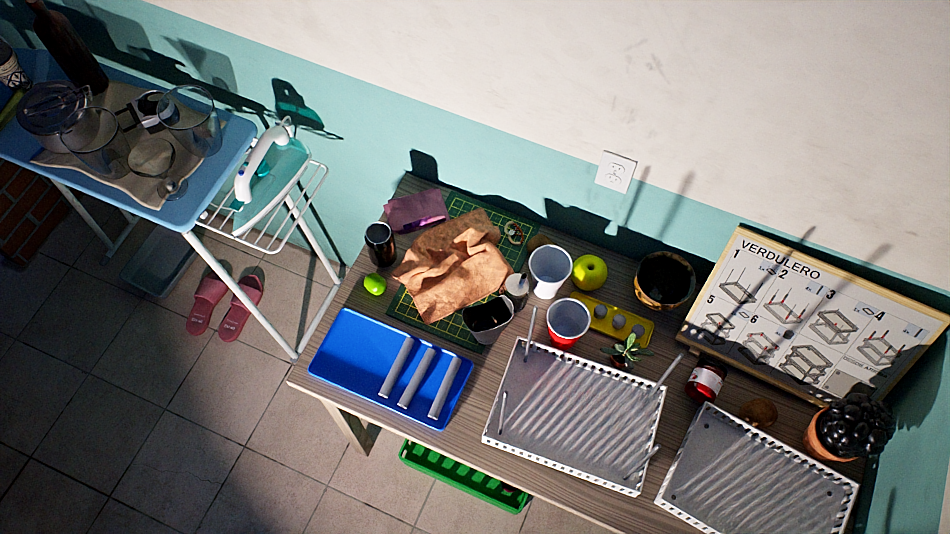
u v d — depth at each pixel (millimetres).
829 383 1526
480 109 1482
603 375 1577
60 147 1731
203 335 2482
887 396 1548
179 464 2294
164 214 1698
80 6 1807
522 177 1632
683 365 1607
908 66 997
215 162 1761
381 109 1635
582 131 1406
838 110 1109
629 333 1635
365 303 1667
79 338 2475
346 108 1694
